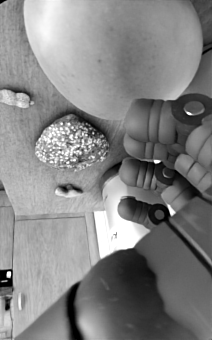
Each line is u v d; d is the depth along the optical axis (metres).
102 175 0.420
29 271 1.471
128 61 0.118
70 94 0.147
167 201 0.133
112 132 0.320
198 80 0.208
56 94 0.244
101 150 0.314
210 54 0.203
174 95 0.155
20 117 0.263
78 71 0.124
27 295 1.388
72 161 0.300
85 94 0.140
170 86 0.141
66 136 0.270
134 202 0.145
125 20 0.100
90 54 0.114
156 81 0.132
